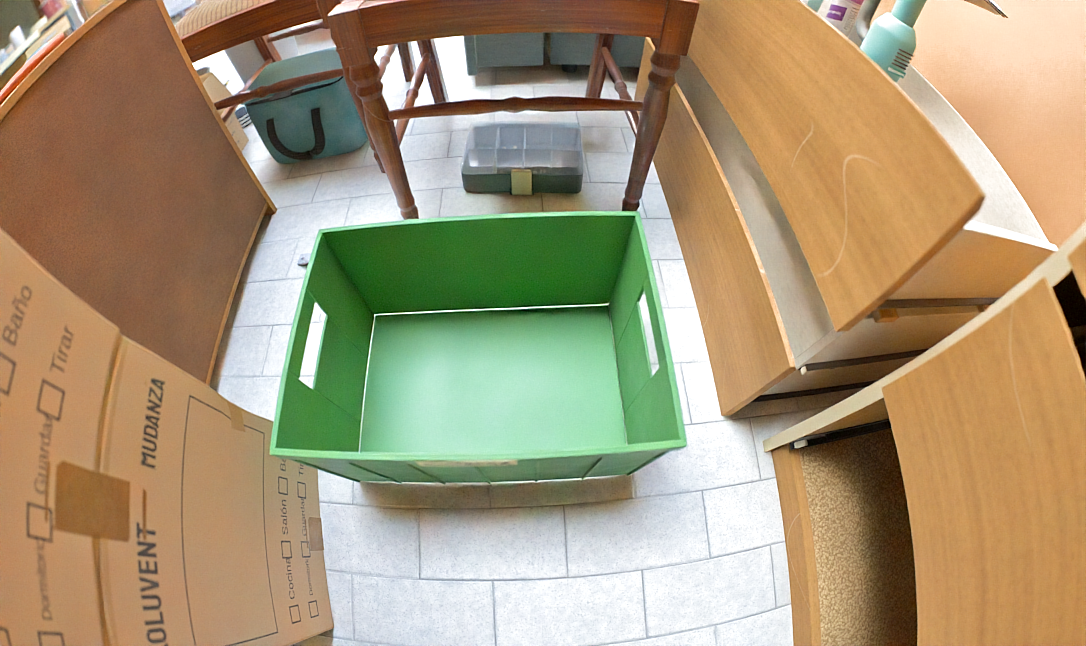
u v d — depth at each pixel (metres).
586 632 0.447
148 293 0.417
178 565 0.221
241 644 0.252
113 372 0.205
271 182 0.819
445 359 0.612
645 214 0.764
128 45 0.280
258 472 0.388
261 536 0.357
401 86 0.990
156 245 0.429
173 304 0.472
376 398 0.581
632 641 0.440
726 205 0.534
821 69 0.288
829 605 0.405
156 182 0.412
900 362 0.503
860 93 0.249
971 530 0.177
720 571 0.480
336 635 0.428
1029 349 0.145
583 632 0.448
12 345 0.106
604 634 0.446
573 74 1.012
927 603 0.200
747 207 0.549
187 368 0.501
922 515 0.235
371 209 0.766
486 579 0.480
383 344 0.621
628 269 0.521
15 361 0.108
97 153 0.286
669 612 0.457
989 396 0.181
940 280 0.287
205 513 0.280
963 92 0.388
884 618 0.381
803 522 0.461
